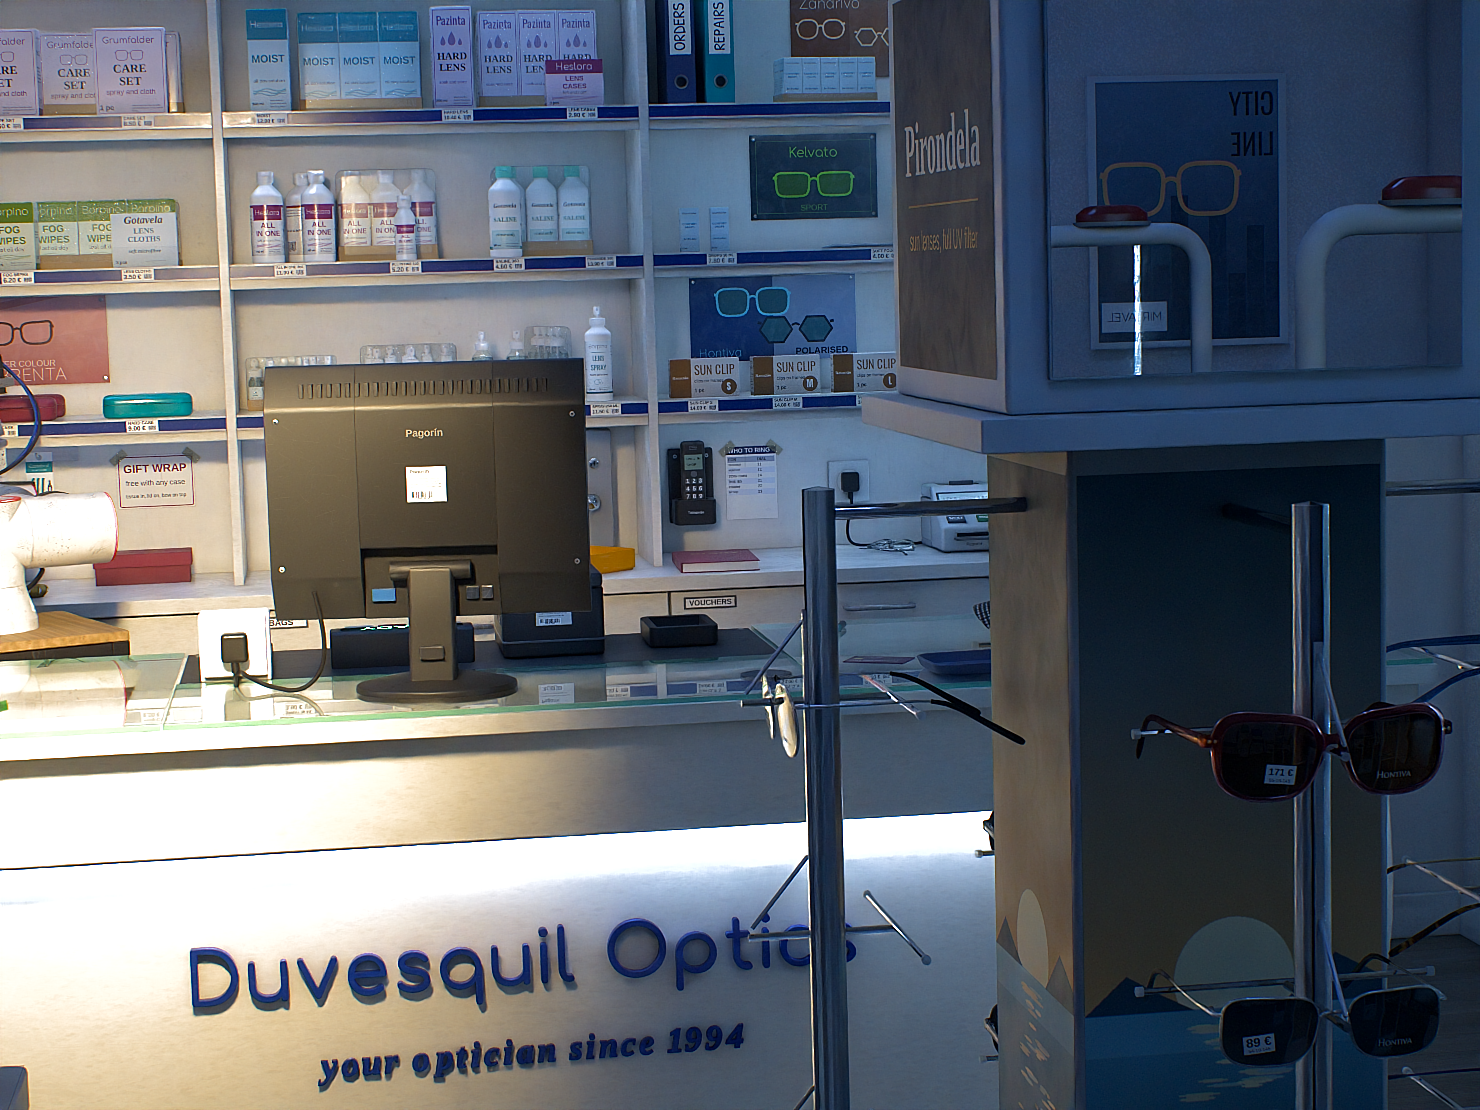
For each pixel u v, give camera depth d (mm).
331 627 4970
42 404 5039
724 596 5078
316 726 3335
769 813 3467
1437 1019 1511
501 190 5137
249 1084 3452
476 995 3475
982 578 5155
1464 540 5741
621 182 5380
